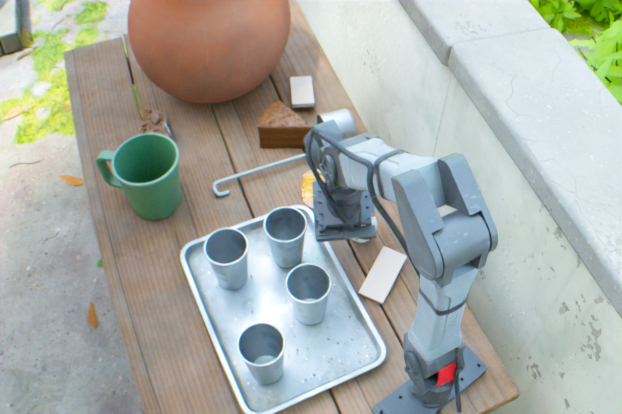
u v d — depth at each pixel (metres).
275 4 1.122
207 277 1.039
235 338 1.000
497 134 1.034
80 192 1.825
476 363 1.102
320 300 0.981
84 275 1.694
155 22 1.001
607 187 0.984
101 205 1.042
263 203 1.152
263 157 1.206
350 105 1.343
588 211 0.947
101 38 2.178
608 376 1.032
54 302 1.619
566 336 1.100
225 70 1.094
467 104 1.119
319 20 1.657
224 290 1.037
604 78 2.271
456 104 1.152
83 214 1.791
